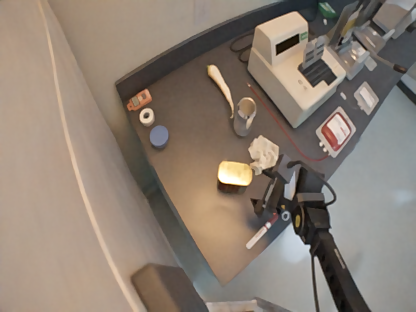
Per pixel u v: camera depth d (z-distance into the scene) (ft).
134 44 2.328
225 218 2.328
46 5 1.191
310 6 3.910
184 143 2.615
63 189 0.464
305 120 2.822
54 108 0.635
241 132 2.584
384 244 5.021
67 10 1.485
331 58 2.735
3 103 0.324
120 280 0.553
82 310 0.280
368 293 4.531
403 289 4.589
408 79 7.105
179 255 4.888
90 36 1.846
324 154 2.656
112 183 1.232
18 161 0.298
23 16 0.652
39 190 0.333
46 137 0.473
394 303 4.458
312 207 1.639
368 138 6.319
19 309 0.191
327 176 2.548
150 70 2.717
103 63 2.205
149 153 2.549
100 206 0.748
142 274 0.621
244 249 2.217
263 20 3.410
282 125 2.771
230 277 2.106
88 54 1.976
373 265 4.805
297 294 4.603
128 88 2.673
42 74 0.608
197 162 2.539
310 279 4.736
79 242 0.417
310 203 1.634
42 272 0.239
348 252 4.966
